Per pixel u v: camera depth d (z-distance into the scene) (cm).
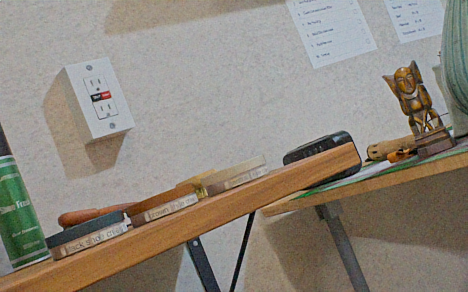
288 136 112.8
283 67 116.6
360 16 132.6
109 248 47.3
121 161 93.4
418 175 74.1
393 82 78.8
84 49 95.0
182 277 93.8
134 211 58.9
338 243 102.3
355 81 126.5
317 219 111.3
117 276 88.4
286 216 107.7
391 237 120.3
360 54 129.5
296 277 105.4
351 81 125.8
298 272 105.9
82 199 88.5
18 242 74.5
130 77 98.1
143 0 103.3
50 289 44.1
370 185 80.8
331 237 112.0
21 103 87.4
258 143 108.6
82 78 89.0
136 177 94.1
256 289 100.4
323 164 61.6
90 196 89.3
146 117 97.7
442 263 126.2
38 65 90.3
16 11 90.7
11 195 75.1
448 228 130.0
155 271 91.7
